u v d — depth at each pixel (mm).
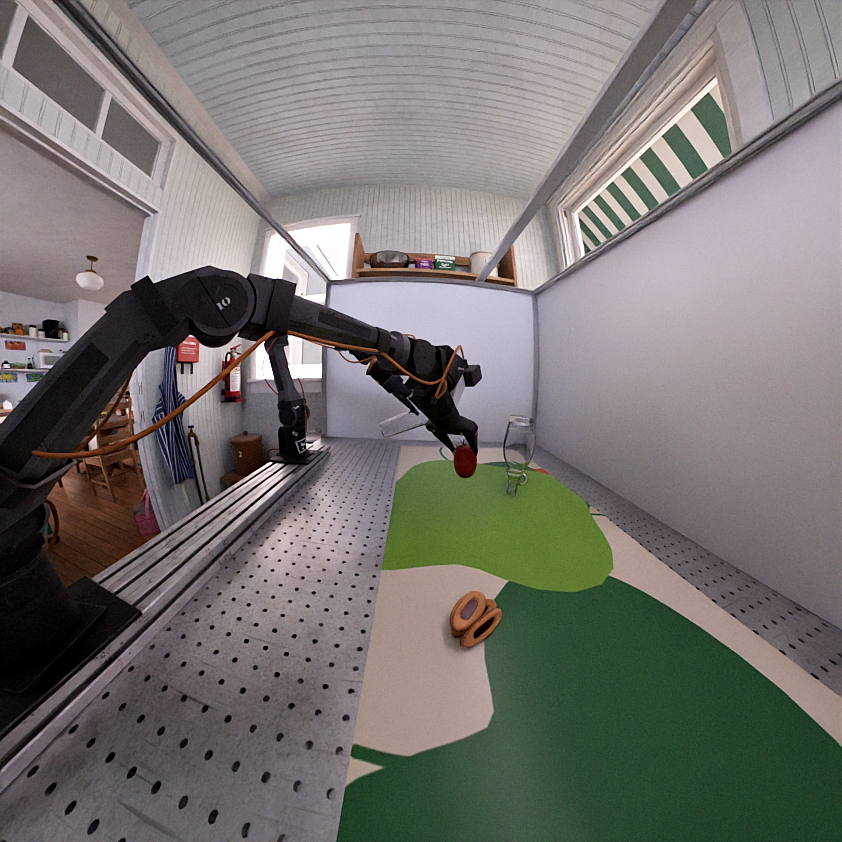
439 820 51
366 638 201
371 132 876
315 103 652
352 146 980
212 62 372
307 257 738
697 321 256
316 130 822
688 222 222
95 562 722
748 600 121
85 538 841
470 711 116
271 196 1363
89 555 744
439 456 899
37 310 1503
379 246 1501
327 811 53
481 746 88
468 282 996
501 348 1054
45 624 63
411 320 1055
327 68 492
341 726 104
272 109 640
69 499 1129
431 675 155
